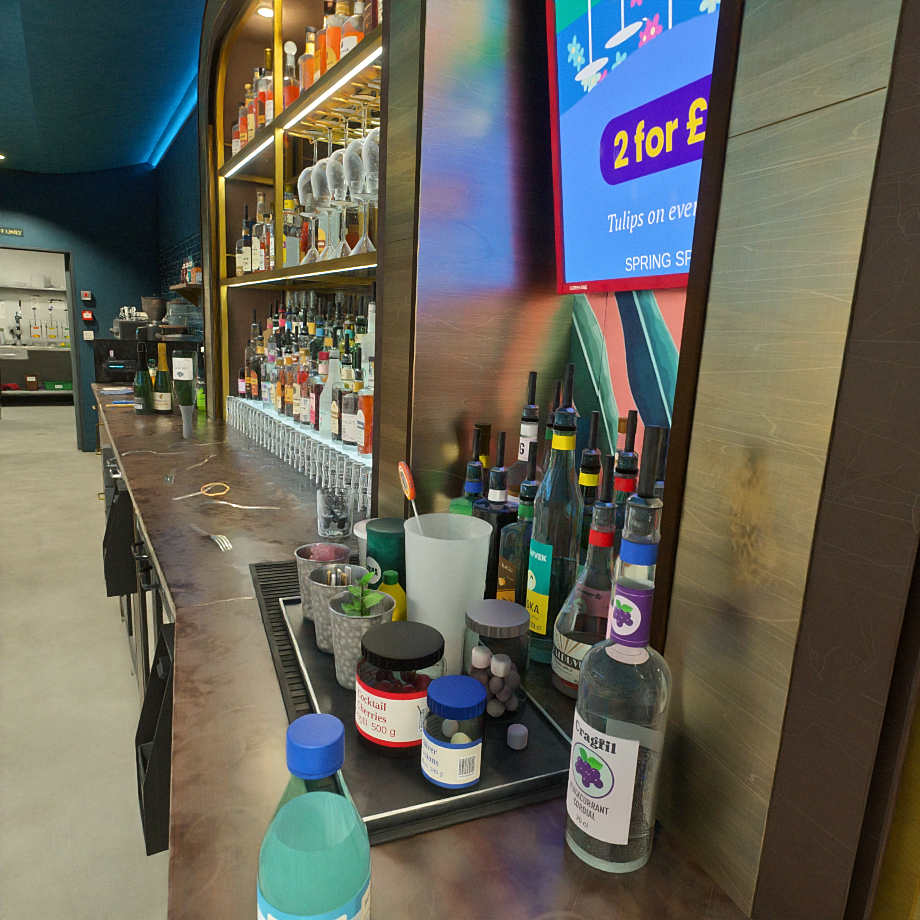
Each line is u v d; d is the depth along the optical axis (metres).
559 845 0.581
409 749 0.679
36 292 10.109
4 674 2.650
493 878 0.543
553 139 1.169
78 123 4.666
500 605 0.760
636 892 0.536
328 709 0.751
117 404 3.138
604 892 0.535
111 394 3.595
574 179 1.143
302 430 2.161
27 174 6.171
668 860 0.571
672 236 0.941
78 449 6.958
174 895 0.513
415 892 0.526
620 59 0.983
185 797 0.618
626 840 0.546
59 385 10.037
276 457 2.163
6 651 2.827
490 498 1.054
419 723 0.662
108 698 2.519
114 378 4.159
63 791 2.022
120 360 4.125
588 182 1.107
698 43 0.842
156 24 3.202
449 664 0.833
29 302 10.089
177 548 1.276
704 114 0.852
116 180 6.539
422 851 0.568
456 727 0.641
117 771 2.121
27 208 6.222
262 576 1.142
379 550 0.985
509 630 0.710
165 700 1.060
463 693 0.619
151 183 6.697
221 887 0.522
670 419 1.108
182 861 0.545
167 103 4.660
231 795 0.623
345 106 1.736
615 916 0.513
